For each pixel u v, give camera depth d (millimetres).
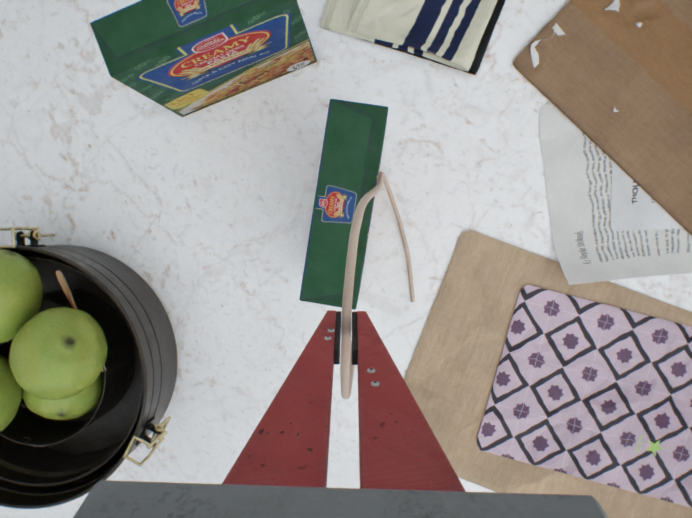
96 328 393
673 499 454
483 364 460
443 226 456
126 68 336
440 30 437
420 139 453
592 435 456
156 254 476
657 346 447
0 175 482
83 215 478
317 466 118
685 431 450
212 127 465
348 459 475
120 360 454
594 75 434
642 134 434
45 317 375
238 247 470
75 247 460
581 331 451
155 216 474
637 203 442
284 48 398
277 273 469
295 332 471
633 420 453
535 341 454
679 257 442
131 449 429
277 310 471
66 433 458
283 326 472
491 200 452
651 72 431
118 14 334
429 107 450
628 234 445
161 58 339
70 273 482
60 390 372
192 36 332
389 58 450
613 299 448
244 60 392
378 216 459
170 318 479
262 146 463
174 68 361
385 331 465
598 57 433
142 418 408
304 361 165
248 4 328
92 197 477
